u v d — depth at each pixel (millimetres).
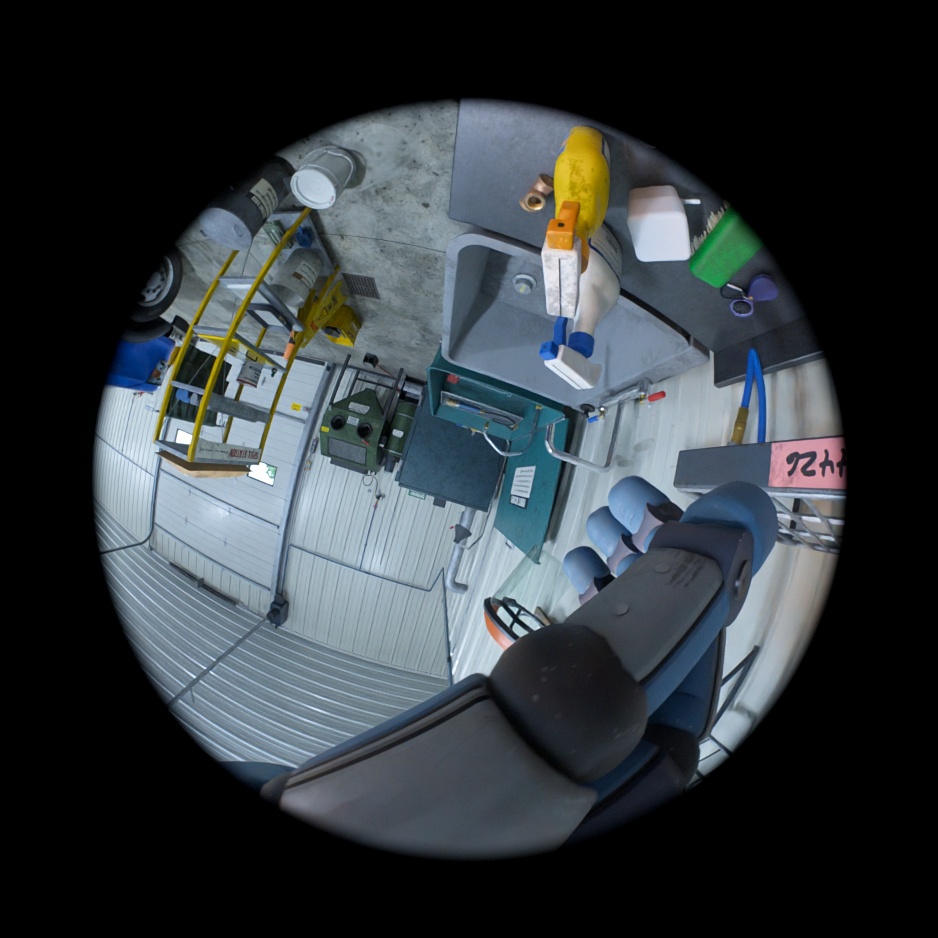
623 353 680
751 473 127
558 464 1031
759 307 236
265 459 3880
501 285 841
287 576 3979
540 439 1301
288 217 959
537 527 1099
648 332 566
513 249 374
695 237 202
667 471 574
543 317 949
